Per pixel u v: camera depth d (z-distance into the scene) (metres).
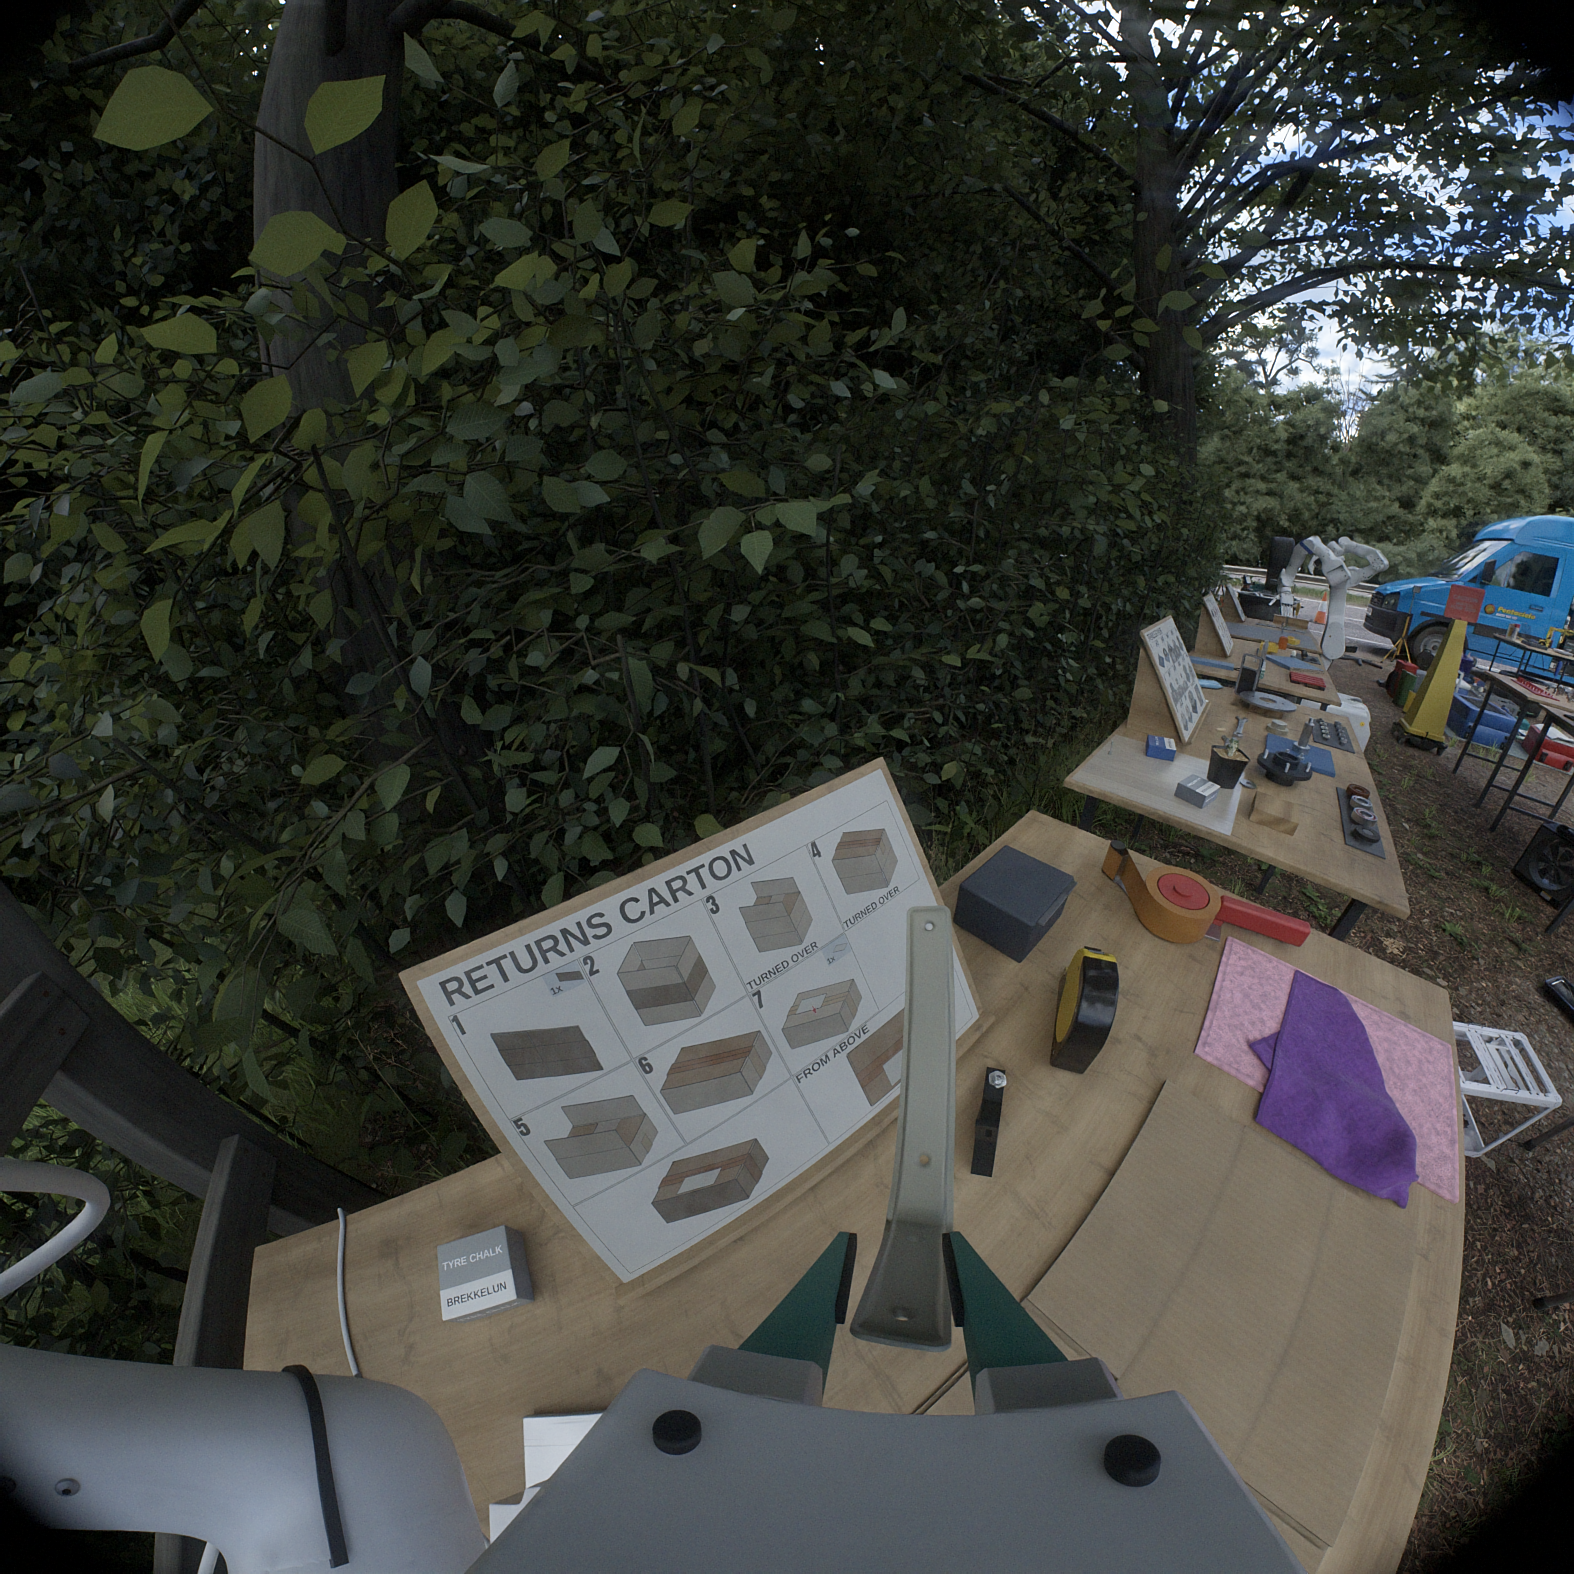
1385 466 10.719
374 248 0.208
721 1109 0.289
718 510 0.515
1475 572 2.015
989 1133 0.280
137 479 0.367
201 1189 0.236
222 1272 0.165
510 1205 0.282
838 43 1.098
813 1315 0.052
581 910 0.285
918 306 2.453
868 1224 0.263
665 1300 0.218
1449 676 1.327
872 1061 0.348
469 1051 0.232
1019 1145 0.295
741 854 0.342
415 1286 0.199
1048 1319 0.165
